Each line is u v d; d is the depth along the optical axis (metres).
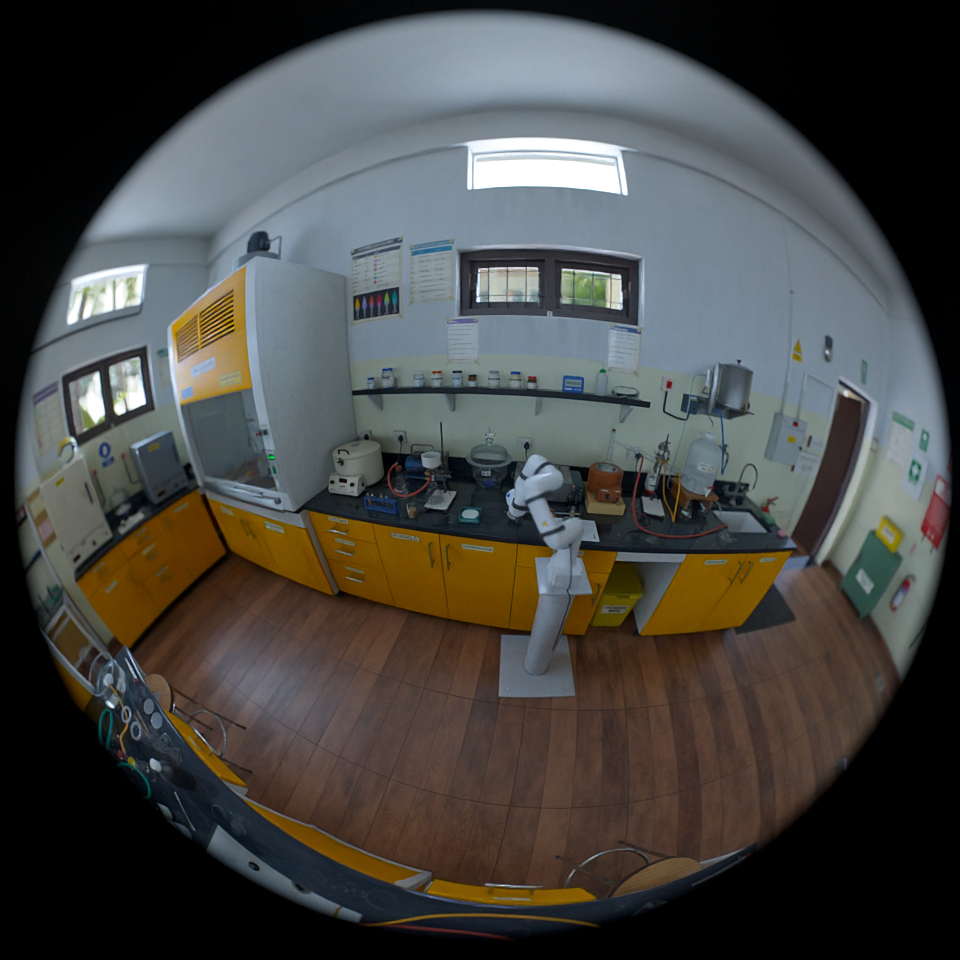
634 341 1.375
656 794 0.545
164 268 0.937
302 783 0.590
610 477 1.387
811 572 1.552
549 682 1.317
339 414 1.755
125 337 0.822
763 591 1.134
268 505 1.442
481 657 1.509
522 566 1.355
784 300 0.895
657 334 1.321
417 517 1.402
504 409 1.723
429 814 0.599
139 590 0.923
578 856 0.322
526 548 1.293
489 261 1.451
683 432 1.527
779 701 0.673
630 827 0.409
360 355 1.734
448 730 1.060
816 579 1.436
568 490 1.484
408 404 1.830
